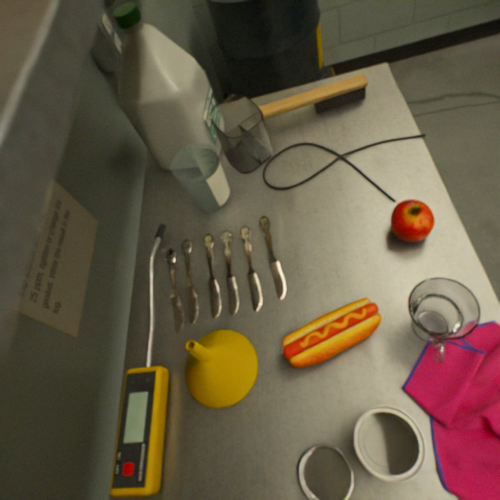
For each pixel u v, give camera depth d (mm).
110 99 777
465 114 1828
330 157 717
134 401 528
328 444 474
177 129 703
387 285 560
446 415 442
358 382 502
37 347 459
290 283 602
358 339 502
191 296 634
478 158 1681
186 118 682
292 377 527
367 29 1979
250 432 504
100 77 752
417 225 538
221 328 592
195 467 499
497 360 451
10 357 418
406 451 447
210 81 1928
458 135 1774
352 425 478
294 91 845
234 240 674
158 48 618
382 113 742
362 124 741
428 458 441
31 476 416
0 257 81
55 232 529
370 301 517
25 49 108
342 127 750
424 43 2066
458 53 2057
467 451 424
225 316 601
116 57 737
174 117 678
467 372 457
